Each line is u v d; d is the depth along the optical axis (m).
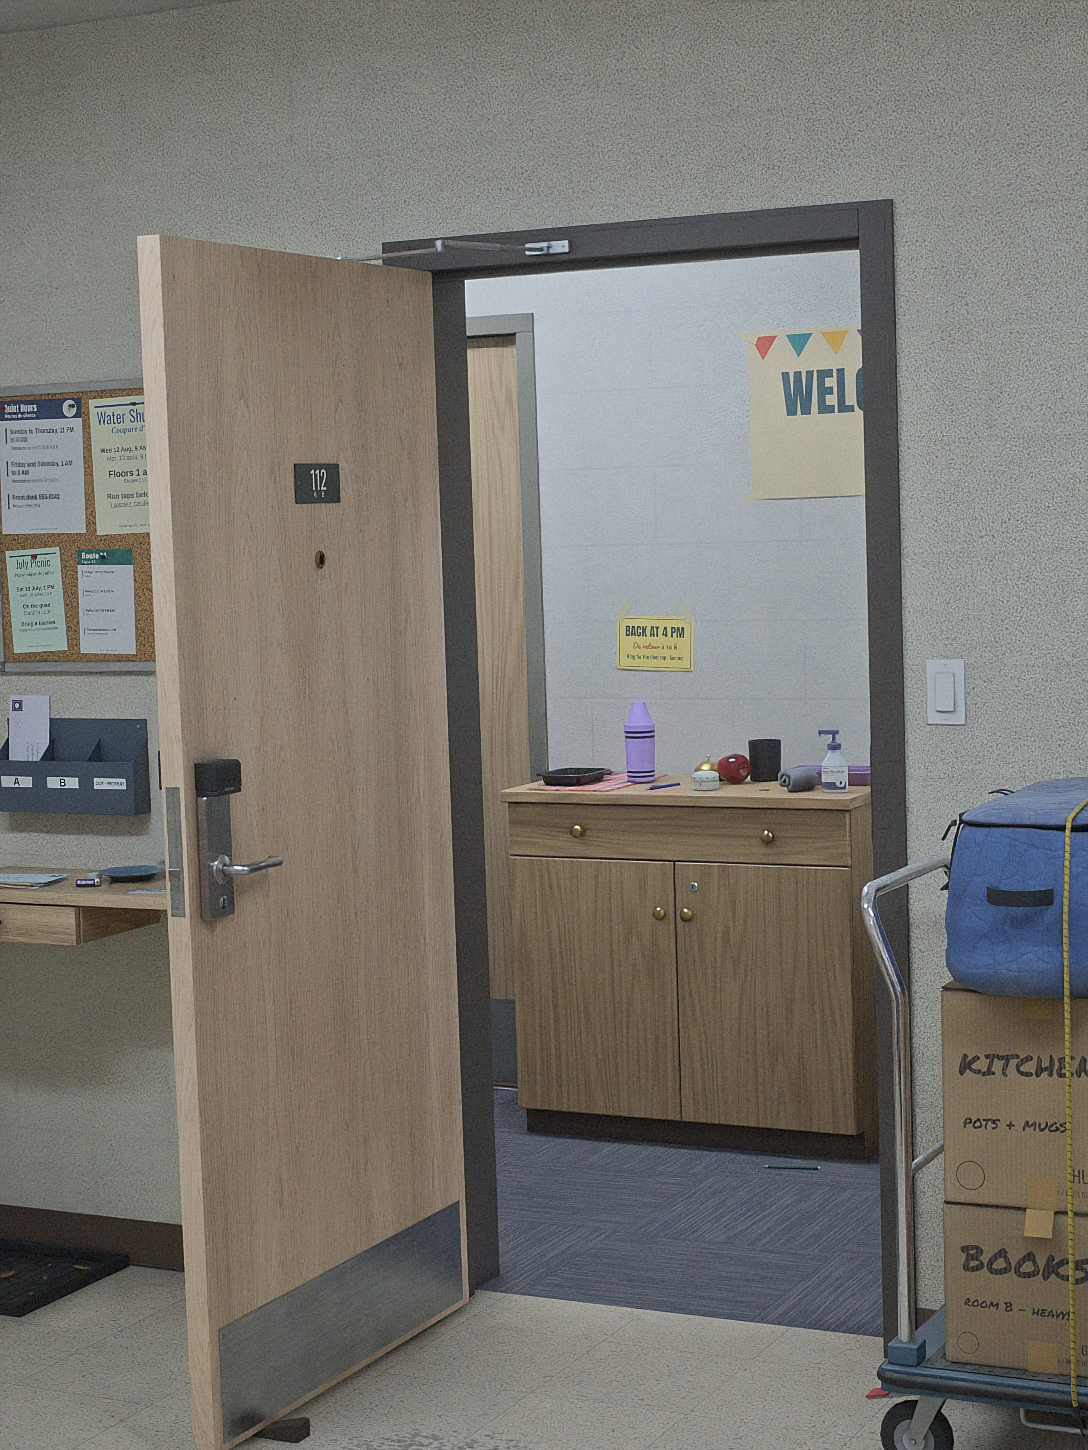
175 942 4.220
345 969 4.649
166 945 5.359
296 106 5.039
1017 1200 4.020
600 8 4.735
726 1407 4.489
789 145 4.598
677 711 6.654
